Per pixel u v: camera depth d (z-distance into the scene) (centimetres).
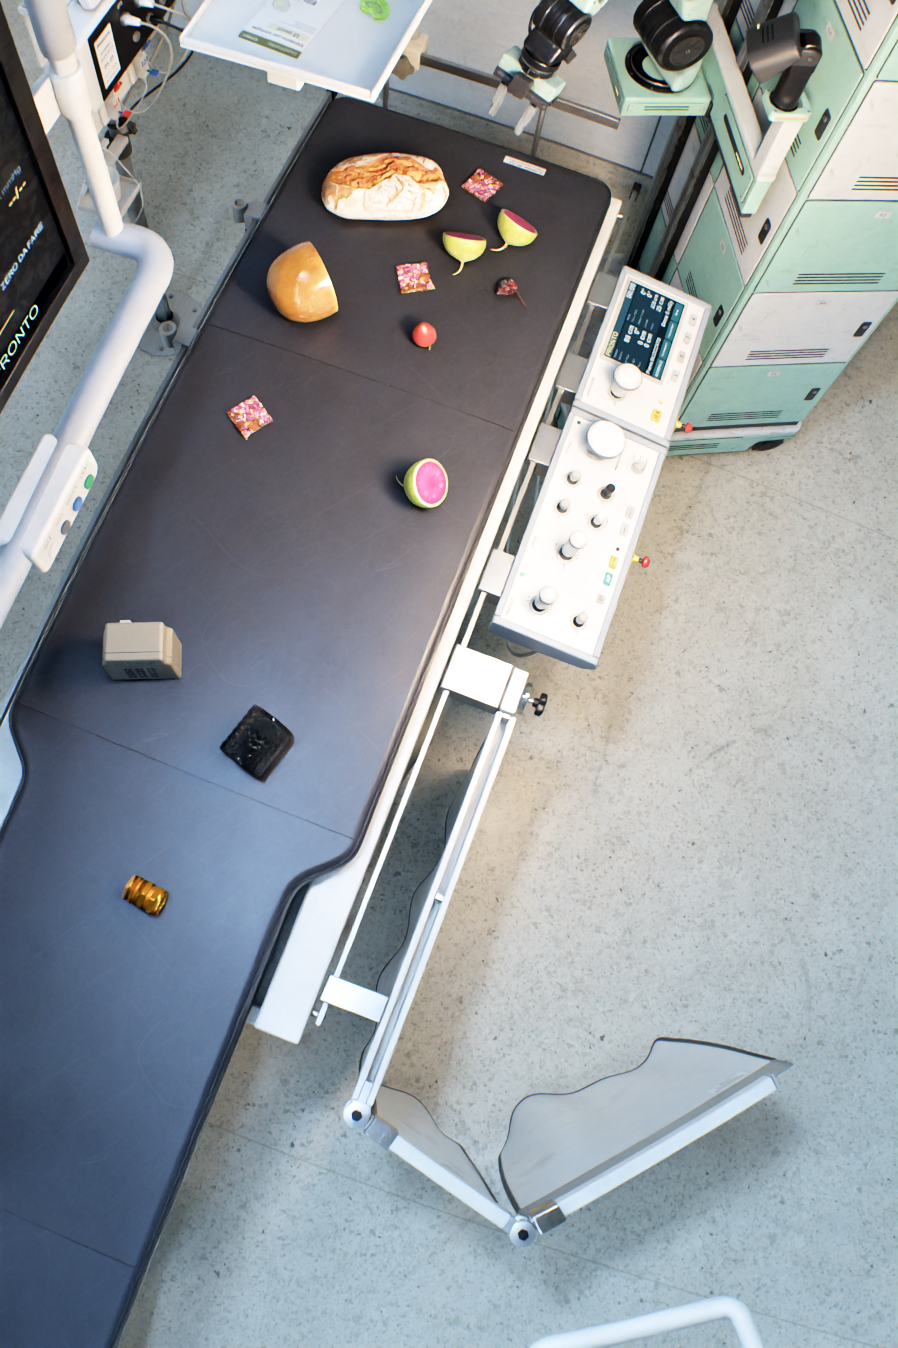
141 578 175.5
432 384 188.9
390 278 194.7
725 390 249.6
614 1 253.4
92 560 175.9
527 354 192.2
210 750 168.4
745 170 186.0
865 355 301.4
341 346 189.9
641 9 185.3
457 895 251.2
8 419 277.2
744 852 258.4
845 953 252.8
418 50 193.1
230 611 175.0
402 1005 168.4
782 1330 226.6
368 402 187.1
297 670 173.0
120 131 214.7
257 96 313.2
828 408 295.2
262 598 175.9
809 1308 228.3
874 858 260.0
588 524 191.6
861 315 221.1
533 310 194.9
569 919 251.2
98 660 171.1
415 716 178.1
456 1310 224.2
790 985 249.9
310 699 171.8
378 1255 226.7
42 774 165.5
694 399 252.5
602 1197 233.4
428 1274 226.2
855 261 200.7
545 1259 228.7
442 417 187.2
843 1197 236.1
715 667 271.1
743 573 278.9
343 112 205.7
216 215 299.4
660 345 203.6
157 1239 149.3
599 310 205.8
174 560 176.7
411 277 194.2
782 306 215.0
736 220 208.1
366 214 194.9
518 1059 241.4
